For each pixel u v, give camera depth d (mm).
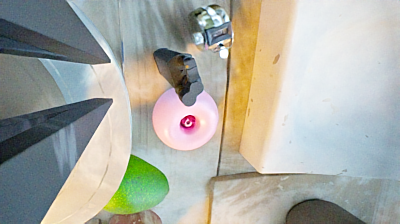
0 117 70
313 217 220
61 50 53
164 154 239
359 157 186
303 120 202
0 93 73
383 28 170
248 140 213
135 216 241
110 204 177
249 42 203
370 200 235
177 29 202
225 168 243
